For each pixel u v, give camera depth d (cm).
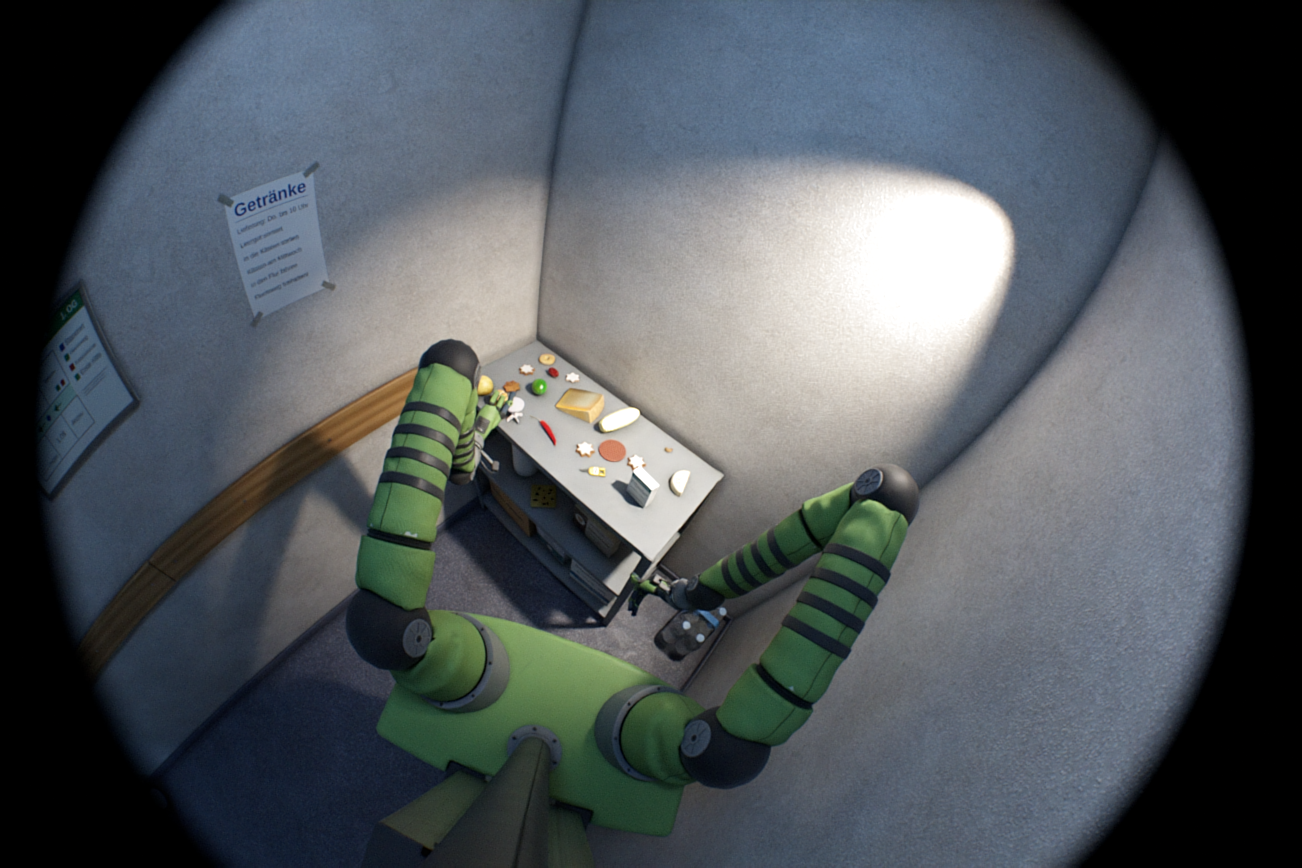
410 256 75.7
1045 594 22.9
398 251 71.7
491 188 81.3
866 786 27.4
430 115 52.2
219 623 57.1
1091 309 28.4
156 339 24.4
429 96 48.1
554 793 38.1
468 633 44.5
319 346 66.8
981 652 28.0
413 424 42.5
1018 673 20.1
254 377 53.1
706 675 130.1
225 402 47.5
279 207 38.4
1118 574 12.9
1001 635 26.5
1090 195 19.4
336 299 64.4
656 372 112.9
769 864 25.5
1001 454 47.7
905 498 38.0
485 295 106.8
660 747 37.2
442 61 42.9
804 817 30.5
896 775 25.0
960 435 63.0
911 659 40.6
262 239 39.0
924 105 33.8
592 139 78.9
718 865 31.3
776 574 53.9
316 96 28.4
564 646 55.7
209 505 48.9
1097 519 19.1
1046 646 18.4
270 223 38.7
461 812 21.8
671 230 83.4
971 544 44.3
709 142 64.1
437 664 36.9
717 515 130.6
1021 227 34.5
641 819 37.3
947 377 60.0
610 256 99.1
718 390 102.0
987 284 45.2
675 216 80.4
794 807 34.0
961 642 32.9
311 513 87.6
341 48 23.9
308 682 91.3
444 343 49.4
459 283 95.2
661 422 123.4
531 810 12.8
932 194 43.7
